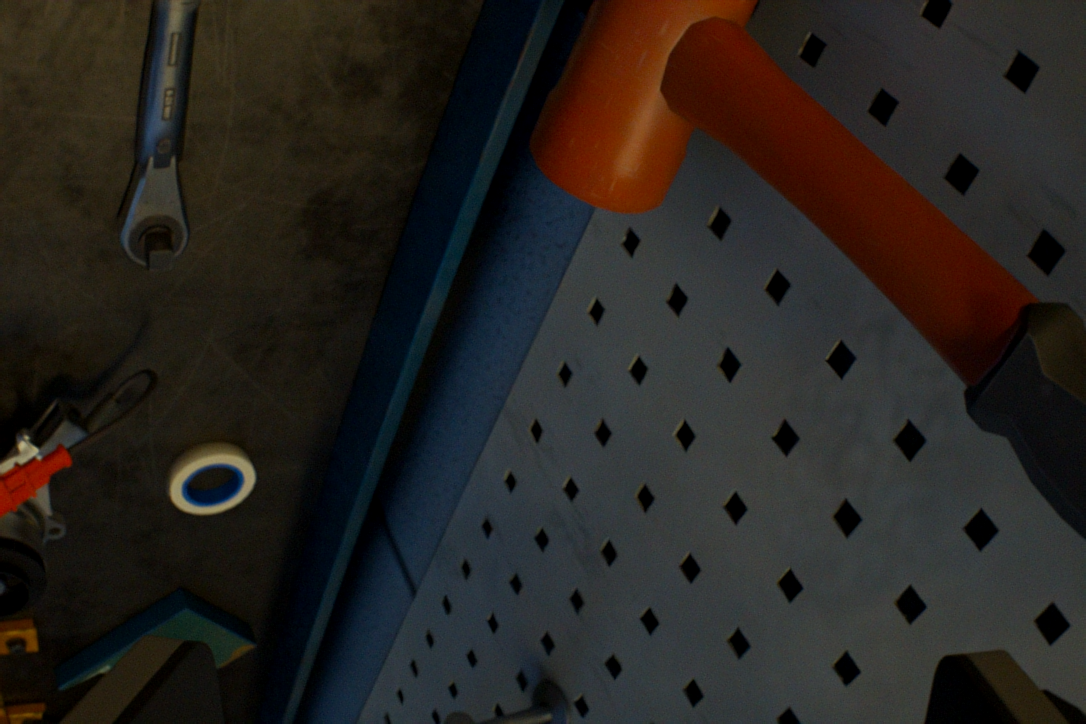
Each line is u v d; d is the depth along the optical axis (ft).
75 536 1.886
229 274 1.616
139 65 1.260
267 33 1.328
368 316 1.851
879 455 0.949
